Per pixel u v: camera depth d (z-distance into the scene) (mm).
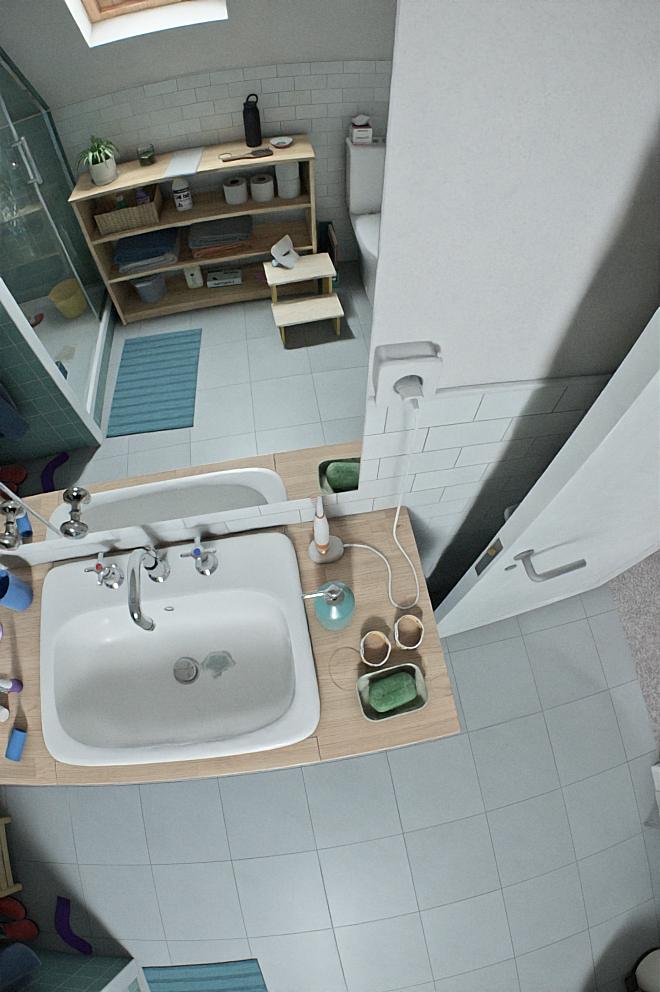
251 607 962
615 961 1120
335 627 845
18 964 757
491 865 1336
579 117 314
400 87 287
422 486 929
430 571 1505
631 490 682
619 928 1186
